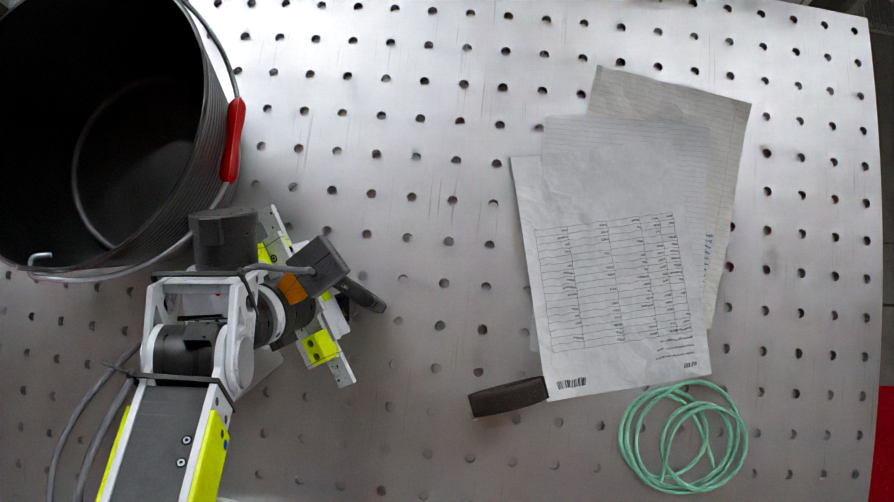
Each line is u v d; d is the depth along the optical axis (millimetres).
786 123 854
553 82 874
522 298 831
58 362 848
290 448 812
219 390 493
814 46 870
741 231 833
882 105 1743
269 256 703
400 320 844
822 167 842
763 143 851
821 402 794
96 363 837
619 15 886
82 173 875
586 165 852
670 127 845
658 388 800
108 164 875
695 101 860
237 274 529
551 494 791
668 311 819
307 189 863
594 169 851
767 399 798
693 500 782
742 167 846
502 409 727
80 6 729
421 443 807
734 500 780
